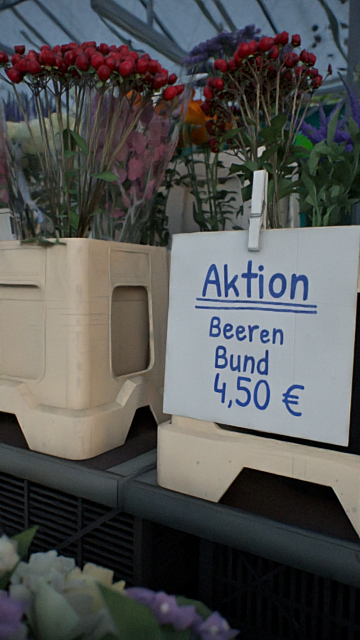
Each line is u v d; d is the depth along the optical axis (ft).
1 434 2.337
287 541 1.460
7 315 2.324
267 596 1.880
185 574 2.260
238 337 1.626
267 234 1.578
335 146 2.225
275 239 1.564
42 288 2.122
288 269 1.540
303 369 1.511
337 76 13.095
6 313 2.326
